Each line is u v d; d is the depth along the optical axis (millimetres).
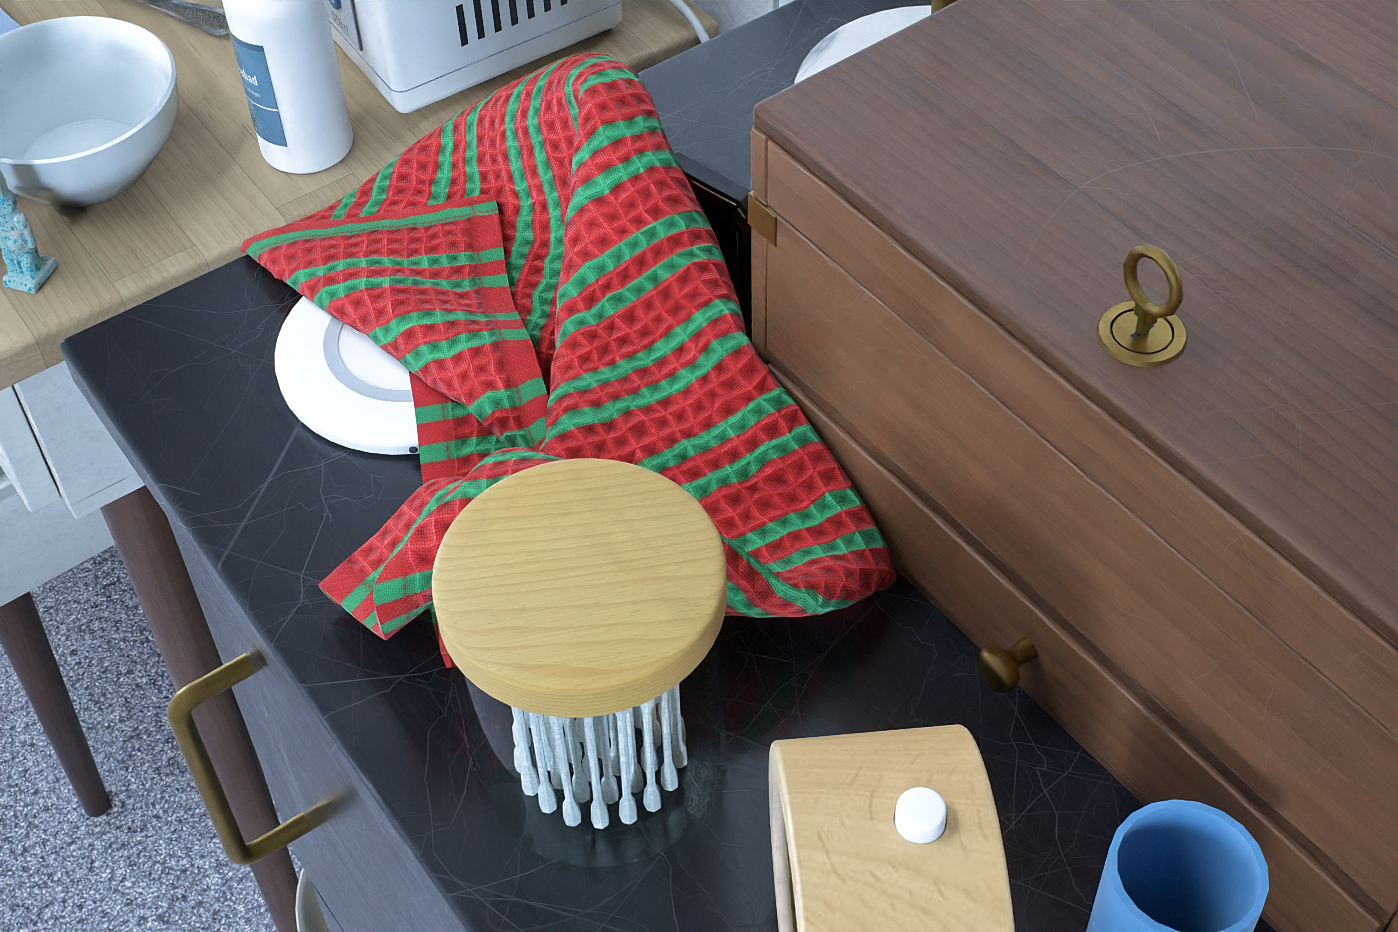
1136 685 509
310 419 631
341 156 982
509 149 678
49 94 996
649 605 469
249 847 812
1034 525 512
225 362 658
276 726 759
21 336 908
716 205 637
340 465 627
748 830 535
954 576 561
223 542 607
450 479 582
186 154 992
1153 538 468
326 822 770
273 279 684
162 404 646
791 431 581
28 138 990
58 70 996
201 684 723
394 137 997
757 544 569
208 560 605
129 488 1024
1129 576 485
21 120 989
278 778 841
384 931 779
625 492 493
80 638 1716
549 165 665
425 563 521
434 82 994
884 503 575
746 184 711
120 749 1639
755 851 531
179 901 1544
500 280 654
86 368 658
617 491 493
